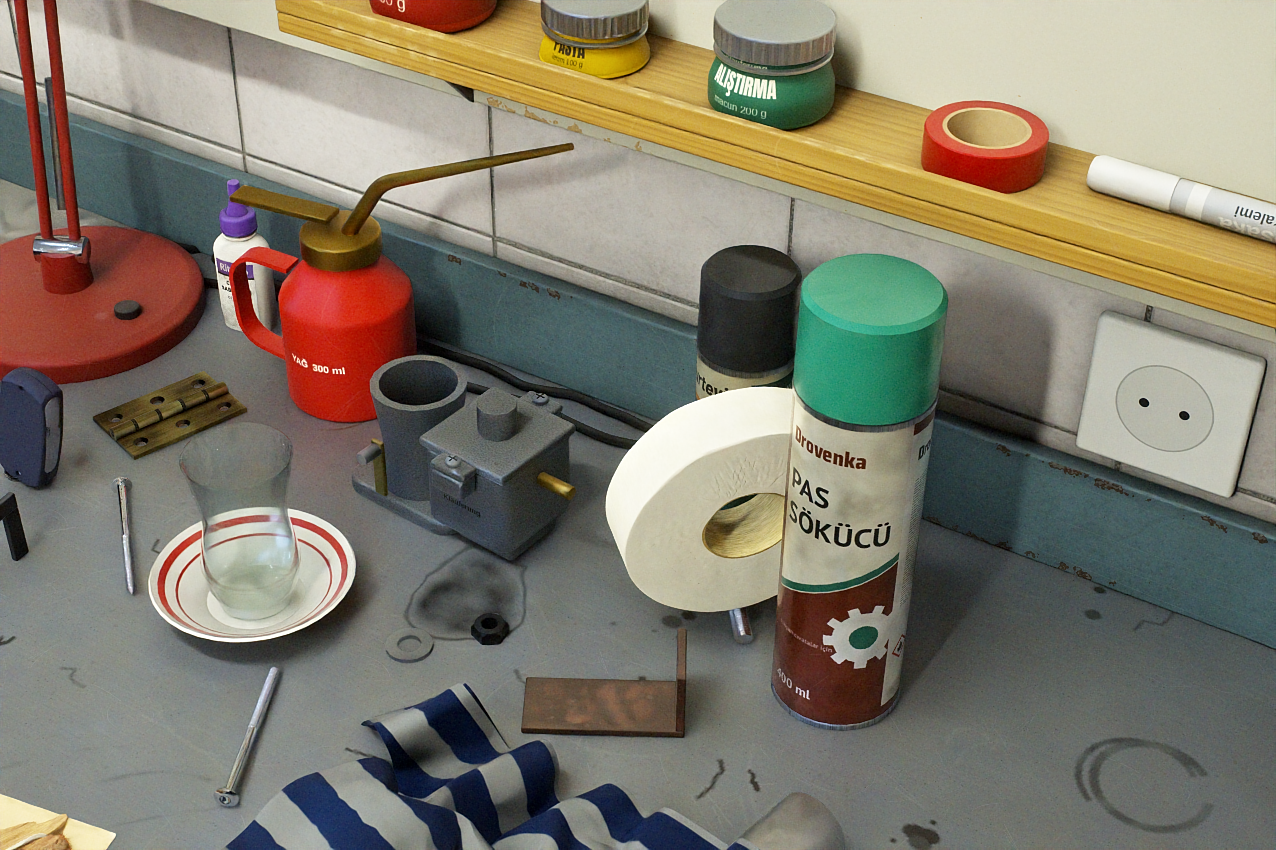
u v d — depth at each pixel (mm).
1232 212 821
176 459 1121
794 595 915
